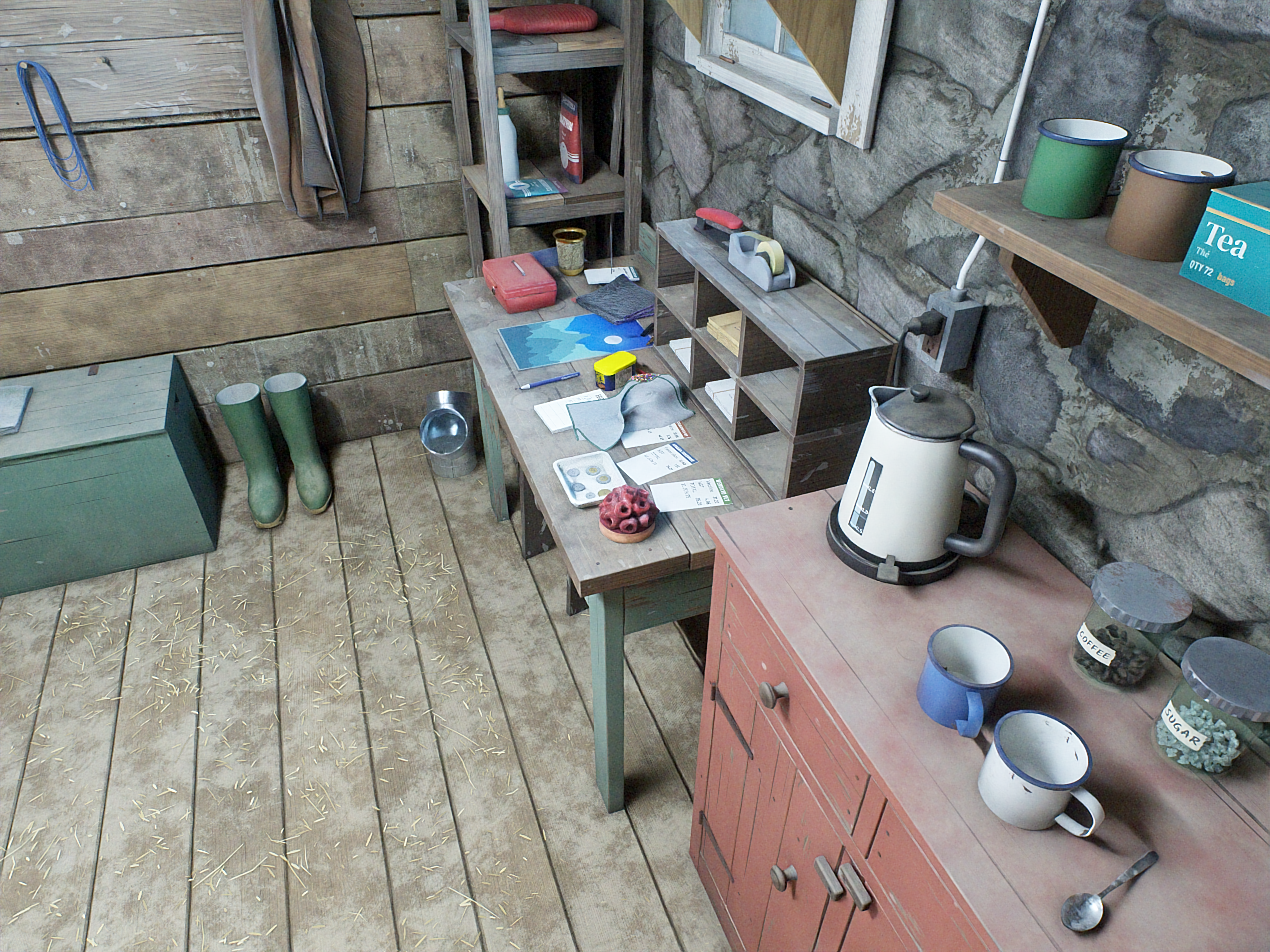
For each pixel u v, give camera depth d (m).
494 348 1.931
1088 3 0.947
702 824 1.614
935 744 0.902
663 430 1.663
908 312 1.354
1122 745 0.901
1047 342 1.125
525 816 1.825
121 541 2.375
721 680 1.329
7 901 1.679
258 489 2.590
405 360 2.847
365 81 2.309
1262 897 0.772
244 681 2.117
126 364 2.483
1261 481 0.892
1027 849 0.809
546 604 2.333
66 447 2.154
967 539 1.061
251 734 1.992
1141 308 0.734
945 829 0.825
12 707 2.053
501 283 2.050
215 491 2.695
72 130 2.150
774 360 1.522
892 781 0.867
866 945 1.032
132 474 2.272
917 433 0.990
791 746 1.118
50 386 2.383
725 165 1.867
